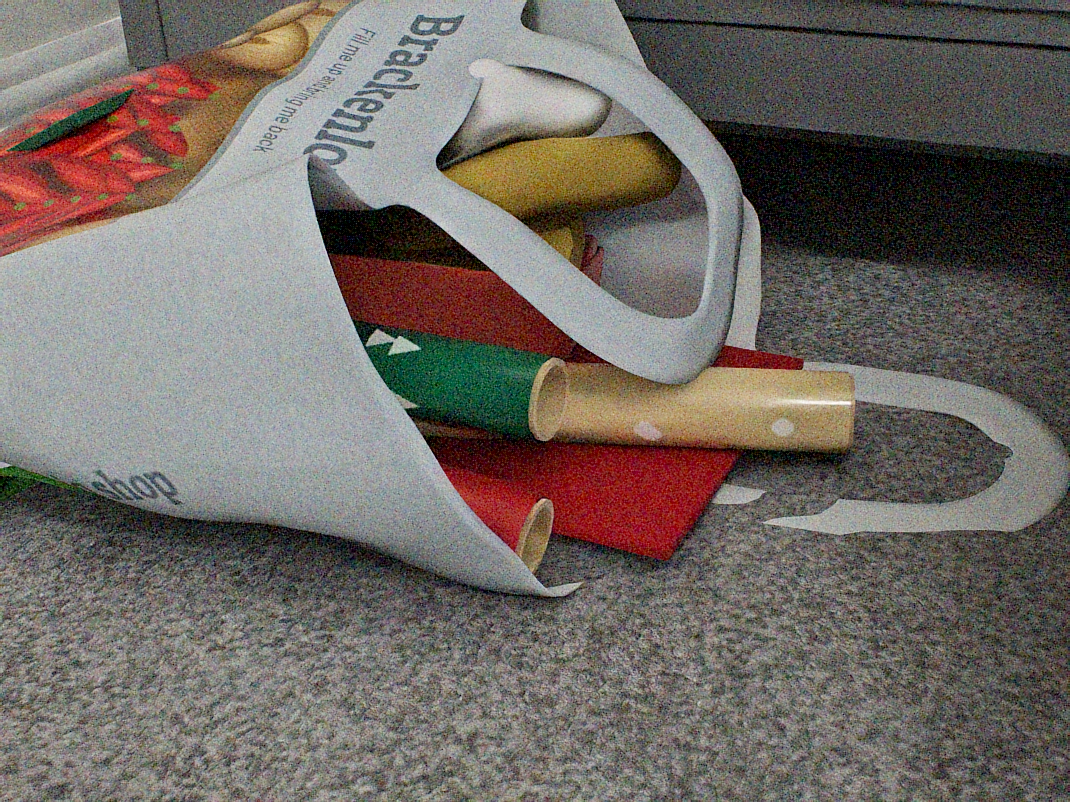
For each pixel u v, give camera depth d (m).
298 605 0.603
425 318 0.693
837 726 0.522
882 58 0.756
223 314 0.525
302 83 0.671
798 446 0.663
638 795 0.496
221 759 0.521
